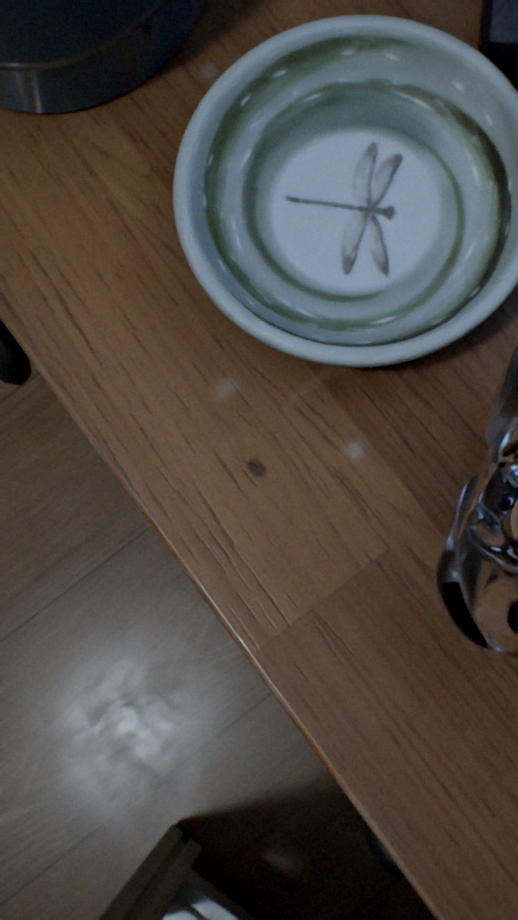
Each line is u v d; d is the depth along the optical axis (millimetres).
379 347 227
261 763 986
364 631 238
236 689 1002
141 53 257
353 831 967
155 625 1021
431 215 248
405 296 243
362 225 248
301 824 972
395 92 252
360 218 249
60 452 1064
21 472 1063
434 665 235
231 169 251
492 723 232
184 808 984
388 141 252
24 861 987
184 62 271
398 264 246
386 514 243
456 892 226
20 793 1000
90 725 1007
